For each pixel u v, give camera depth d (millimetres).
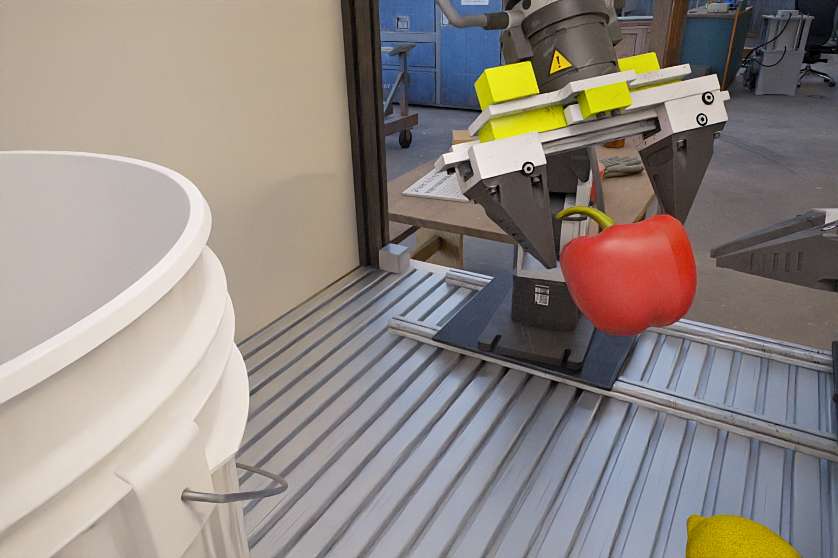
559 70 362
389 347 812
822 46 7399
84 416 169
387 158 4954
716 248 386
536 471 612
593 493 574
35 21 518
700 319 2537
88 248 353
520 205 360
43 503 153
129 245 340
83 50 558
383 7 6601
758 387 729
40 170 338
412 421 668
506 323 782
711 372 738
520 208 360
